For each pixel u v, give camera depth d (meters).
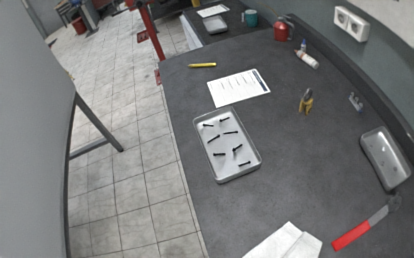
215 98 0.832
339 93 0.733
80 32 4.226
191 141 0.745
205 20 1.342
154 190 1.684
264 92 0.802
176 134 0.774
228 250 0.530
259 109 0.763
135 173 1.805
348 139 0.625
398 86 0.521
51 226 0.693
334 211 0.519
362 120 0.649
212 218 0.589
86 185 1.837
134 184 1.748
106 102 2.436
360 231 0.455
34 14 4.776
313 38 0.878
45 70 0.976
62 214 0.808
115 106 2.350
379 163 0.542
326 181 0.572
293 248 0.485
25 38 0.786
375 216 0.466
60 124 1.036
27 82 0.790
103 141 1.781
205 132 0.741
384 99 0.593
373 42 0.559
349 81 0.755
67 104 1.169
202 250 1.364
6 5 0.583
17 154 0.633
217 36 1.233
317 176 0.587
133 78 2.574
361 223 0.467
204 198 0.626
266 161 0.650
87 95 2.637
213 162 0.673
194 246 1.388
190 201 1.579
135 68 2.696
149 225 1.529
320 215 0.525
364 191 0.522
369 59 0.621
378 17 0.448
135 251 1.429
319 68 0.824
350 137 0.627
